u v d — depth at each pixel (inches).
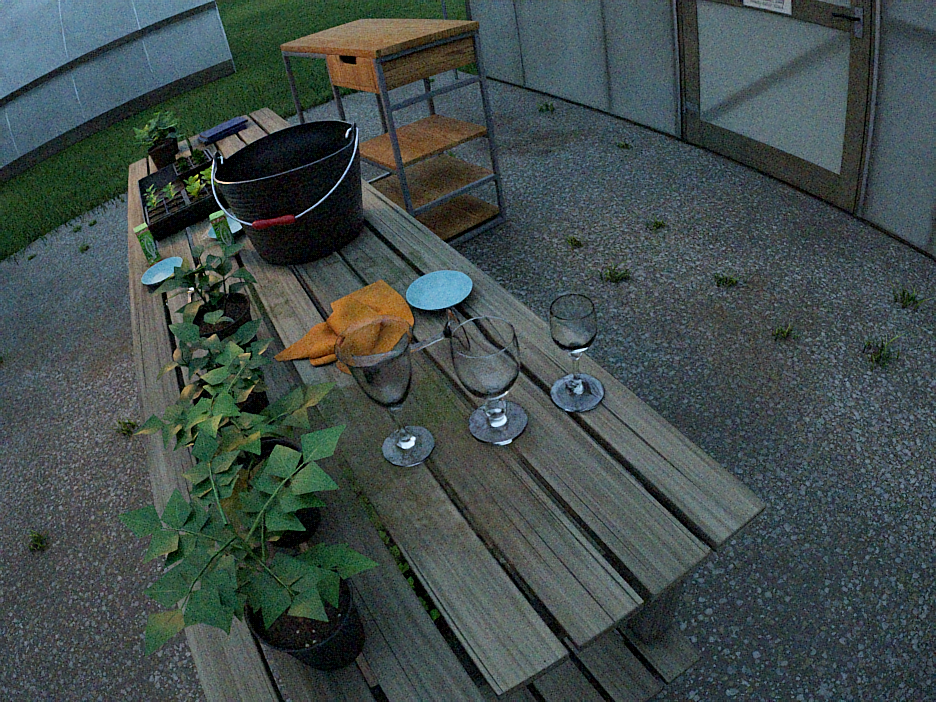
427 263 47.40
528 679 21.85
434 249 48.93
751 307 84.86
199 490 19.19
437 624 42.80
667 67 127.77
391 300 44.02
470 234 110.89
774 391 71.40
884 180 90.68
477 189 127.80
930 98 73.84
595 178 124.62
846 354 73.84
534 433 32.33
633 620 40.62
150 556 18.40
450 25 90.66
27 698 46.94
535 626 23.64
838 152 98.17
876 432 62.69
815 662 43.79
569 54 156.57
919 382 66.93
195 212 61.76
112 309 114.71
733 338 80.32
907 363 70.04
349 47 89.12
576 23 147.19
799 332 78.94
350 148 47.21
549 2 151.86
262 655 24.03
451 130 105.90
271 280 49.33
